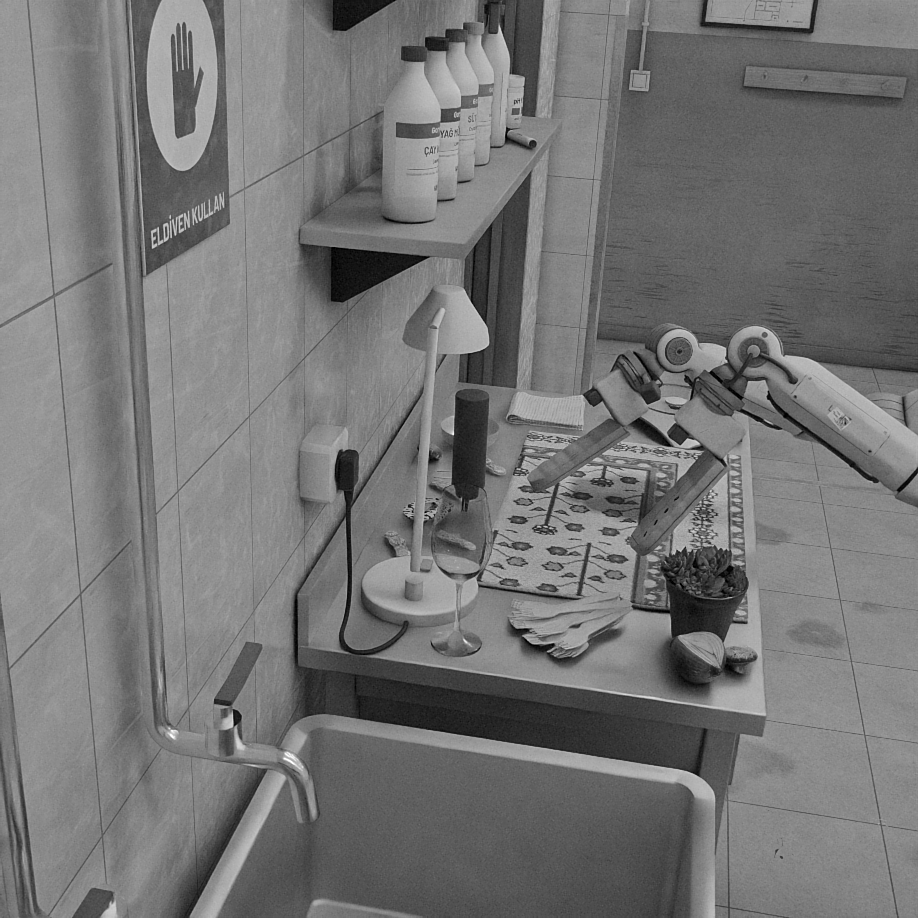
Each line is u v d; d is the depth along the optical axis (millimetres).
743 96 5137
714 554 1699
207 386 1219
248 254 1290
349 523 1639
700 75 5136
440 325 1685
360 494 1898
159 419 1111
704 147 5247
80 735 1029
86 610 1011
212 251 1188
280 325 1426
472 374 3833
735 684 1617
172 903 1304
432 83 1554
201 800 1355
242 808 1512
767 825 2657
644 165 5324
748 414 1940
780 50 5039
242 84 1213
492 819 1564
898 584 3669
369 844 1619
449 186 1609
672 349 1865
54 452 924
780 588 3611
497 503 2076
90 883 1087
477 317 1715
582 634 1663
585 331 4160
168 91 1038
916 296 5327
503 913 1622
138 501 1022
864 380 5320
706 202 5337
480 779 1542
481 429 1957
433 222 1505
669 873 1543
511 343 3768
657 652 1678
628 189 5377
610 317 5621
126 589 1085
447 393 2485
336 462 1592
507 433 2356
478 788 1548
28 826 956
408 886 1635
